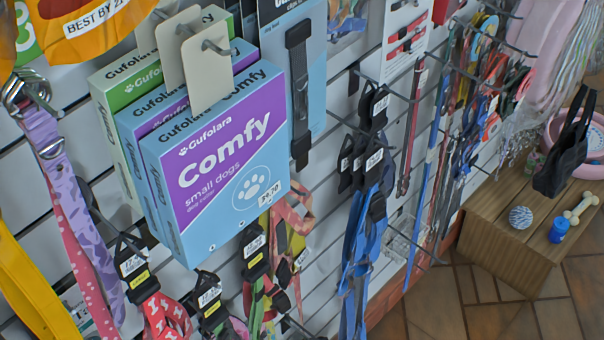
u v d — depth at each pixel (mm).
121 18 337
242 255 768
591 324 1863
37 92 462
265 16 597
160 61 539
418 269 1535
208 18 573
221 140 554
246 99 551
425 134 1274
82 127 595
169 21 497
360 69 942
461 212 1971
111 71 526
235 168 592
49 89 473
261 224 835
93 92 526
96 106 541
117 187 676
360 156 855
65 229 582
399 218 1403
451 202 1515
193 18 516
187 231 585
